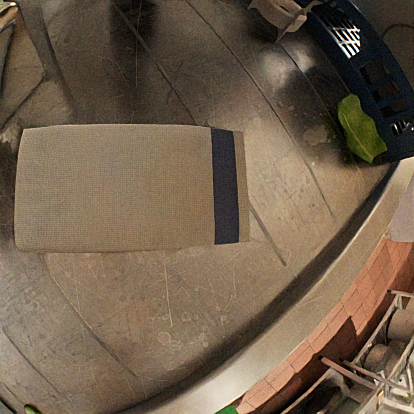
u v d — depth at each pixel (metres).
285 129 0.216
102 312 0.144
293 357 1.172
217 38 0.204
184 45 0.190
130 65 0.170
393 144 0.260
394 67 0.189
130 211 0.148
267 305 0.189
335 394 1.055
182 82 0.185
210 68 0.196
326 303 0.191
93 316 0.141
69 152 0.135
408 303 1.596
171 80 0.181
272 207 0.200
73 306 0.136
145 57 0.175
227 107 0.197
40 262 0.131
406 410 0.498
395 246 1.674
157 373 0.150
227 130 0.182
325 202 0.225
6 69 0.088
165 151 0.158
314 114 0.235
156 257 0.163
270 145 0.207
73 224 0.135
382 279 1.558
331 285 0.195
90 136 0.142
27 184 0.125
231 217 0.172
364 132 0.251
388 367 1.141
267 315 0.187
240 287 0.182
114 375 0.137
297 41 0.249
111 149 0.147
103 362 0.136
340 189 0.236
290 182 0.211
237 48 0.211
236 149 0.181
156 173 0.155
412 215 0.976
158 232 0.153
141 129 0.156
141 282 0.157
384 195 0.245
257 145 0.202
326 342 1.274
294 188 0.211
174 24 0.189
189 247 0.172
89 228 0.139
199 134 0.170
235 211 0.174
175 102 0.180
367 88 0.249
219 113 0.193
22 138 0.124
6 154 0.127
